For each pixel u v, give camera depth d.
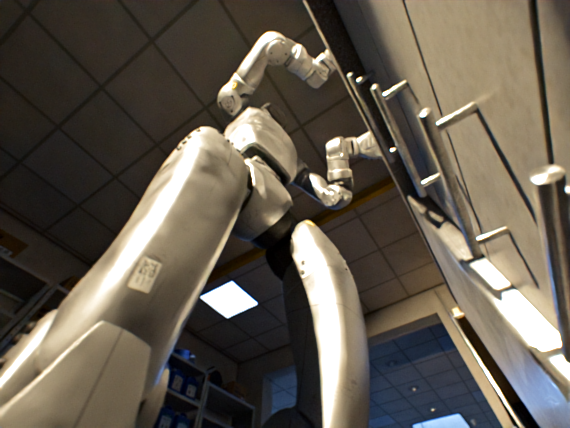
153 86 2.201
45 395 0.111
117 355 0.137
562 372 0.303
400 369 4.859
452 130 0.293
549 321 0.331
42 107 2.268
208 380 3.580
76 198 2.751
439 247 0.574
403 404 5.671
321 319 0.319
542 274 0.277
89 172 2.599
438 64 0.244
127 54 2.075
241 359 4.517
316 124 2.412
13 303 2.512
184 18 1.961
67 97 2.230
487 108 0.209
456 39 0.199
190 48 2.064
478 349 1.095
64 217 2.872
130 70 2.134
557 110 0.149
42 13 1.928
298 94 2.268
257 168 0.478
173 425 2.794
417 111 0.368
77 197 2.745
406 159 0.398
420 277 3.541
